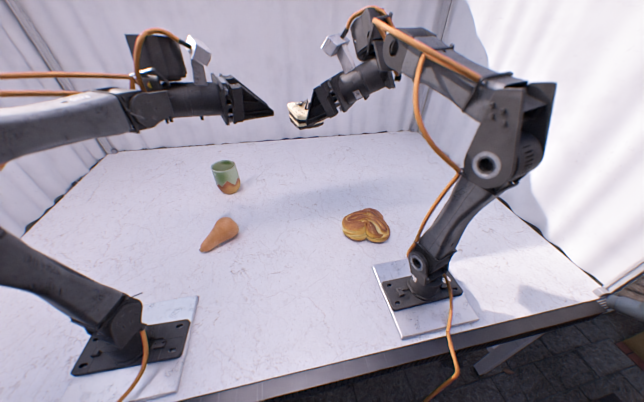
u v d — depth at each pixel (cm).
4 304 55.7
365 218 73.8
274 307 56.4
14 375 45.3
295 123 58.7
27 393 43.3
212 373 46.2
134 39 36.9
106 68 93.1
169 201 85.4
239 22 92.9
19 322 52.7
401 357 49.2
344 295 59.1
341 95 51.0
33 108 28.1
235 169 84.9
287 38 99.8
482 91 30.3
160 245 70.0
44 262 29.8
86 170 97.8
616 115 56.6
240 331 52.2
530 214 79.6
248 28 94.9
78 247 68.8
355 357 48.9
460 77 32.1
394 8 100.4
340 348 50.0
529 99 30.3
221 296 58.3
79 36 86.2
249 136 121.7
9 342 49.6
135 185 92.4
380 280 61.1
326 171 103.0
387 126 136.1
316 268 65.0
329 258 67.7
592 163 62.7
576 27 61.4
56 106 29.1
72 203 83.5
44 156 82.7
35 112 26.9
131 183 93.3
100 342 42.9
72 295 33.3
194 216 79.7
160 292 58.7
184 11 87.7
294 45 101.5
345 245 71.5
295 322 53.9
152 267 64.2
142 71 38.3
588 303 59.2
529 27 72.4
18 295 57.4
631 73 52.9
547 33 68.6
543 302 58.8
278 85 110.5
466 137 102.6
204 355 48.5
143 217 78.9
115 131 34.3
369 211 76.4
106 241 70.8
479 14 89.1
